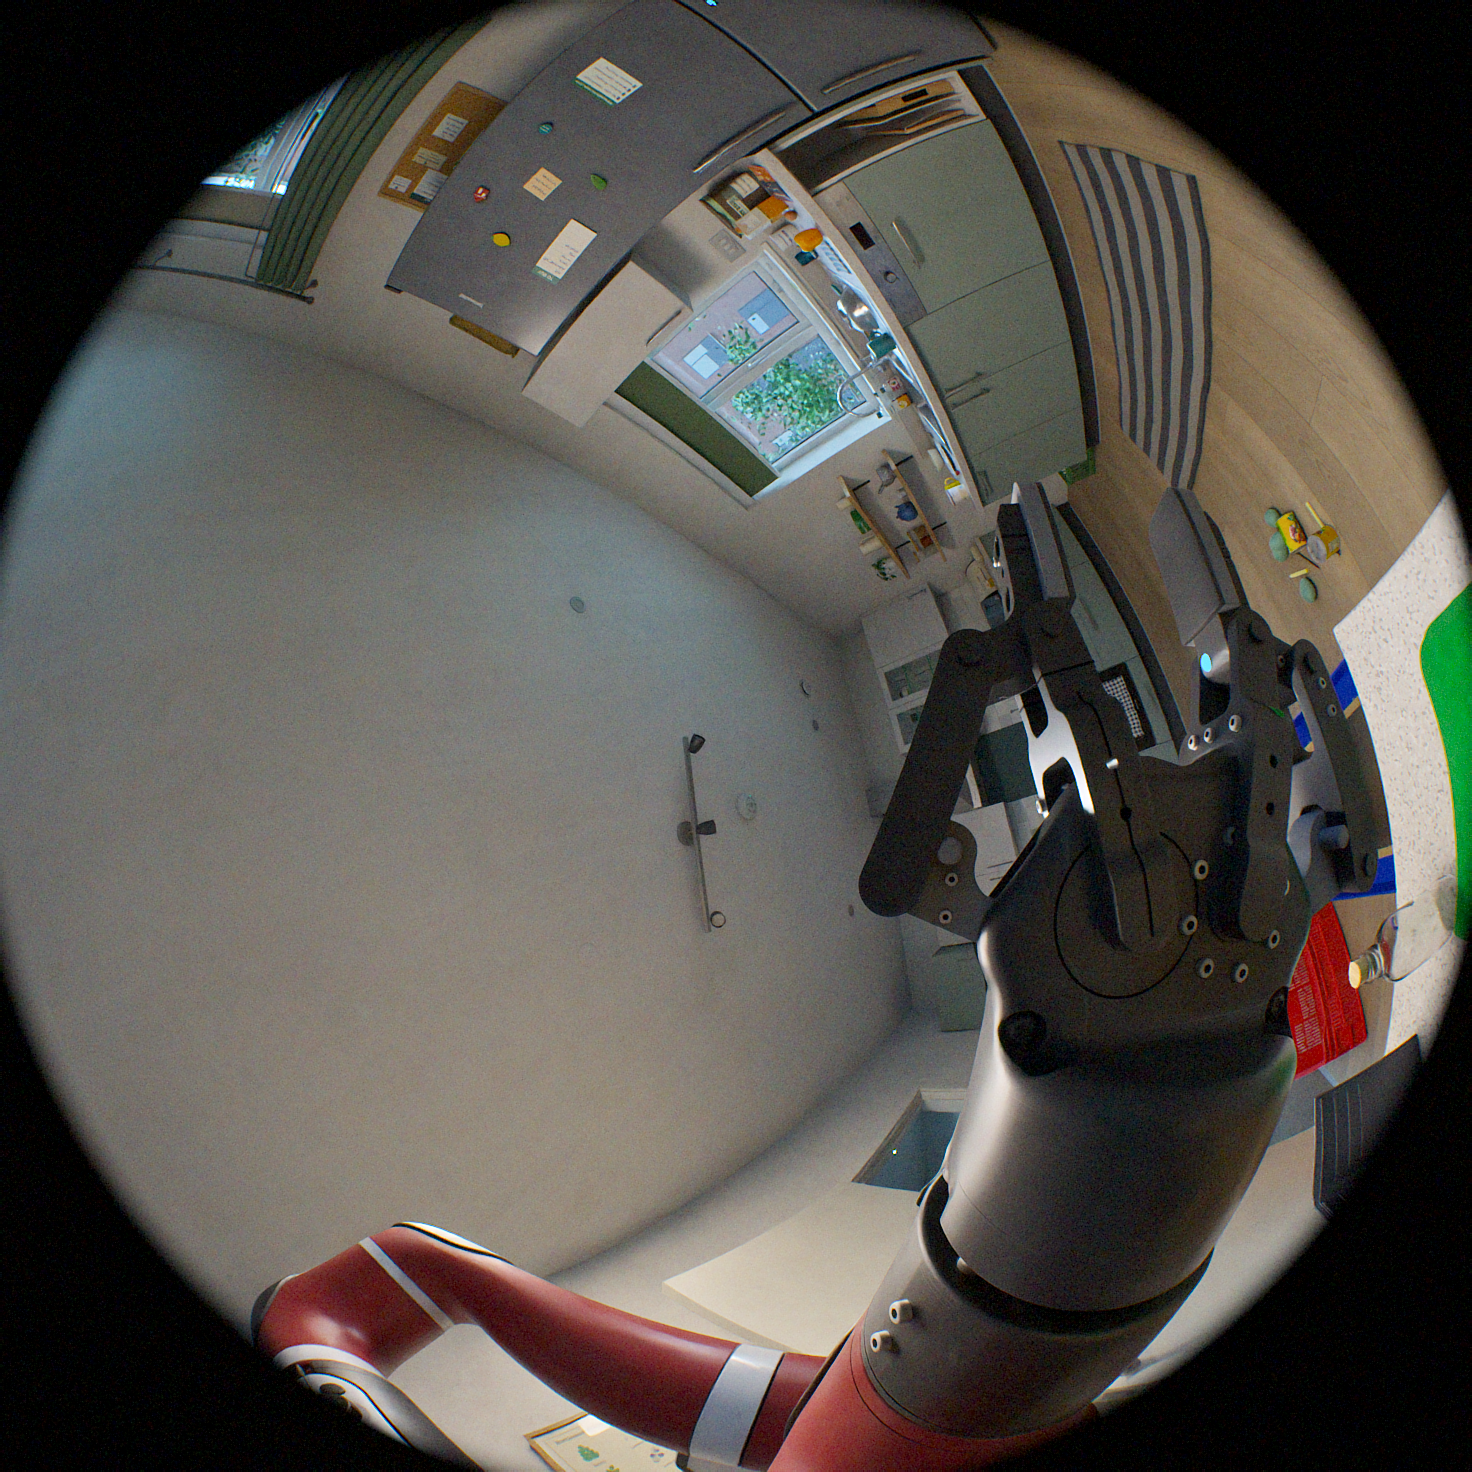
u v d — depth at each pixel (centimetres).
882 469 219.6
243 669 71.2
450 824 113.7
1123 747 5.6
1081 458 151.7
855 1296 44.4
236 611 70.1
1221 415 50.8
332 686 94.0
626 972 142.5
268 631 78.8
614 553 211.8
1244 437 46.2
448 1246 14.0
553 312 83.6
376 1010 77.3
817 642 391.4
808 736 312.5
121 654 36.2
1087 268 58.9
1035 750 8.4
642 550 231.4
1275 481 42.3
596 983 132.1
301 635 87.7
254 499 73.7
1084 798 6.0
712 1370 7.5
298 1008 60.9
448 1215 59.2
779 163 48.5
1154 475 112.4
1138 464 120.9
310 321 71.1
